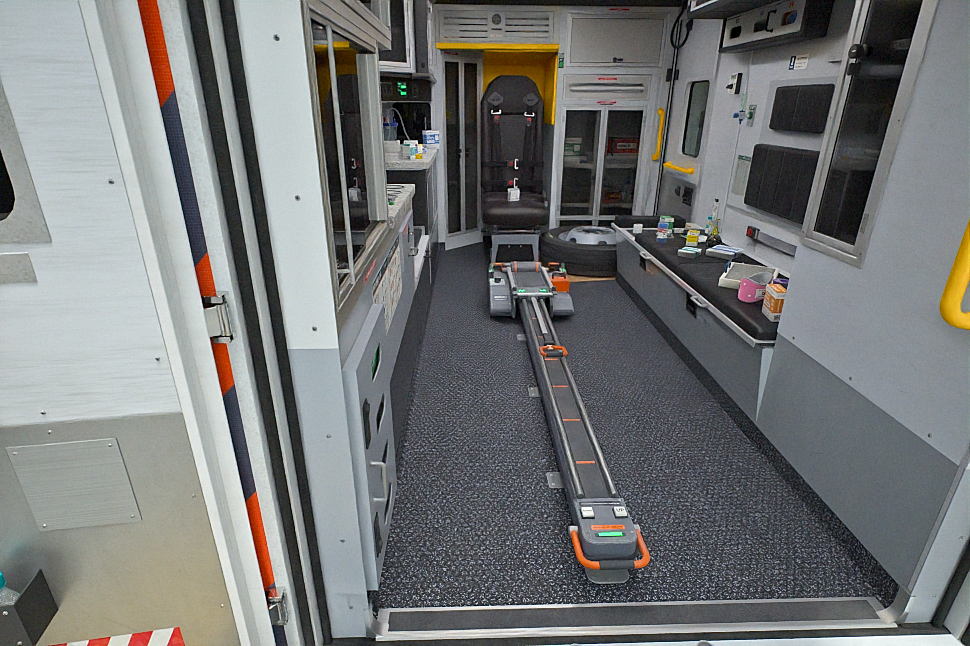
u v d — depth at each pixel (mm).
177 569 925
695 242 2879
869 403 1423
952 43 1170
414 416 2178
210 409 875
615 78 4122
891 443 1350
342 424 1046
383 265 1567
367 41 1311
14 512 831
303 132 835
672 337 2791
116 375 776
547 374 2235
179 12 699
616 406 2258
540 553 1518
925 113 1241
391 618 1323
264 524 1034
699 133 5533
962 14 1146
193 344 829
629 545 1401
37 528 849
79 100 640
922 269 1252
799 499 1721
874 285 1400
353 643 1261
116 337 755
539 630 1296
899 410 1322
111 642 961
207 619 979
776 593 1398
